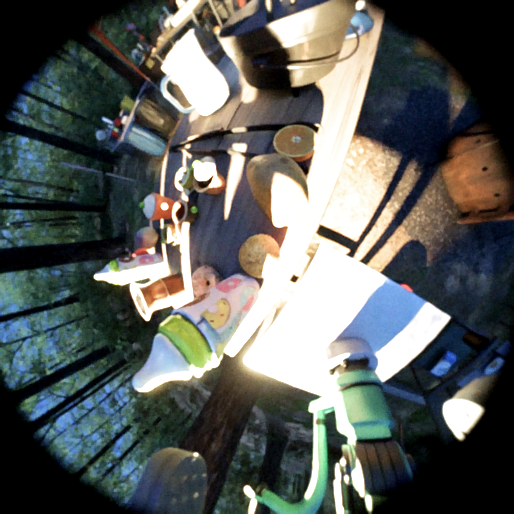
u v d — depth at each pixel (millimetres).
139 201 1950
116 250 2274
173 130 1176
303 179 110
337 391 112
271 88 102
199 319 89
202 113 196
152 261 299
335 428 812
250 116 164
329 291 196
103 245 1954
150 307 206
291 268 187
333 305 195
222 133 182
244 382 938
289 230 180
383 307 148
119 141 875
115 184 3352
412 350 105
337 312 192
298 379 247
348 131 105
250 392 843
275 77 79
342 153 121
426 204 352
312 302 213
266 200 129
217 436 395
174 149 240
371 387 80
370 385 84
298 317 228
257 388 962
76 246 1340
